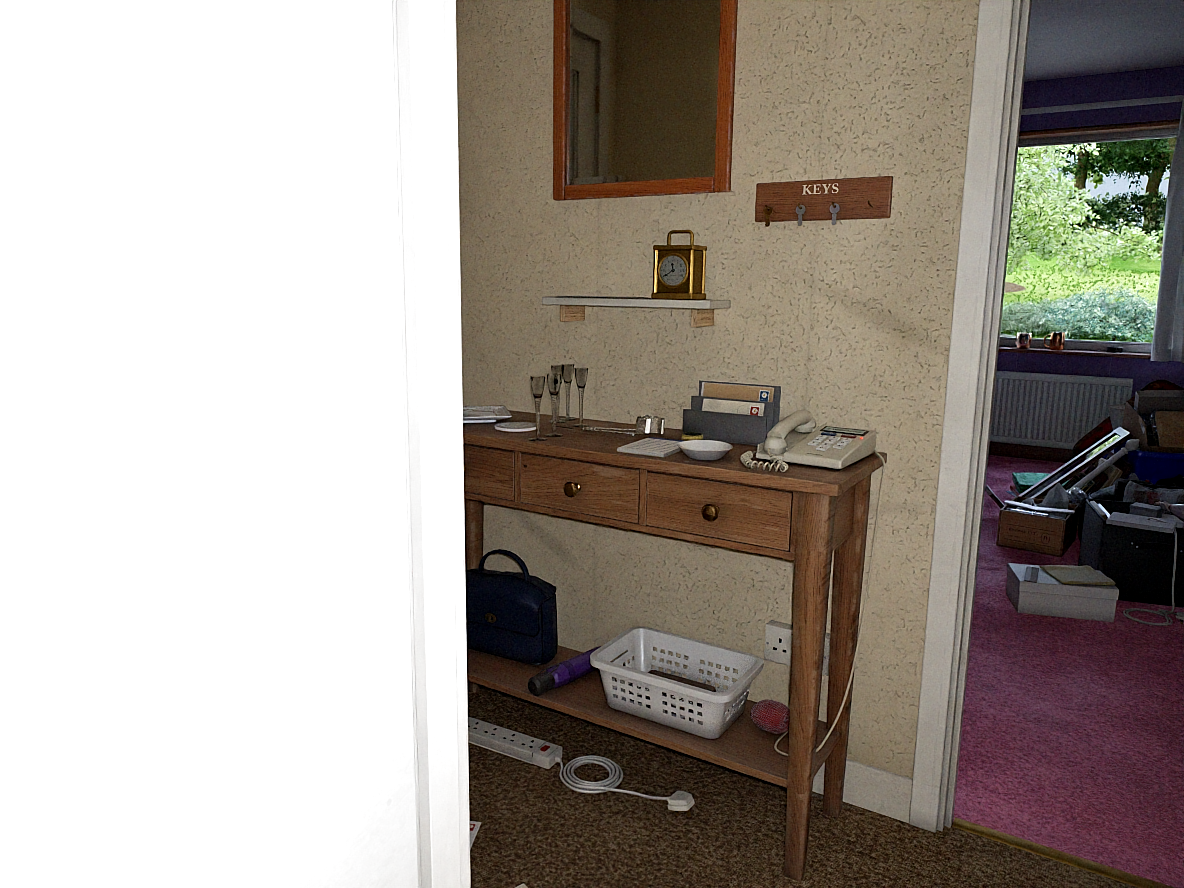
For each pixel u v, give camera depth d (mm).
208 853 427
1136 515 3156
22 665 342
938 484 1689
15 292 326
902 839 1776
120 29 350
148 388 375
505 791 1928
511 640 2119
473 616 2144
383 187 484
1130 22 4147
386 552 516
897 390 1719
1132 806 1899
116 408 364
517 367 2233
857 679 1853
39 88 326
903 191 1658
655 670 1992
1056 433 5487
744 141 1815
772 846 1749
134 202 362
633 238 1992
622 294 2030
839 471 1558
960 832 1800
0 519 329
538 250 2143
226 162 397
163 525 388
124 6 350
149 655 389
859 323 1740
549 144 2080
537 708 2303
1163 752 2122
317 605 473
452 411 623
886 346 1718
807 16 1707
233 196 402
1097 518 3209
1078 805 1903
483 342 2283
